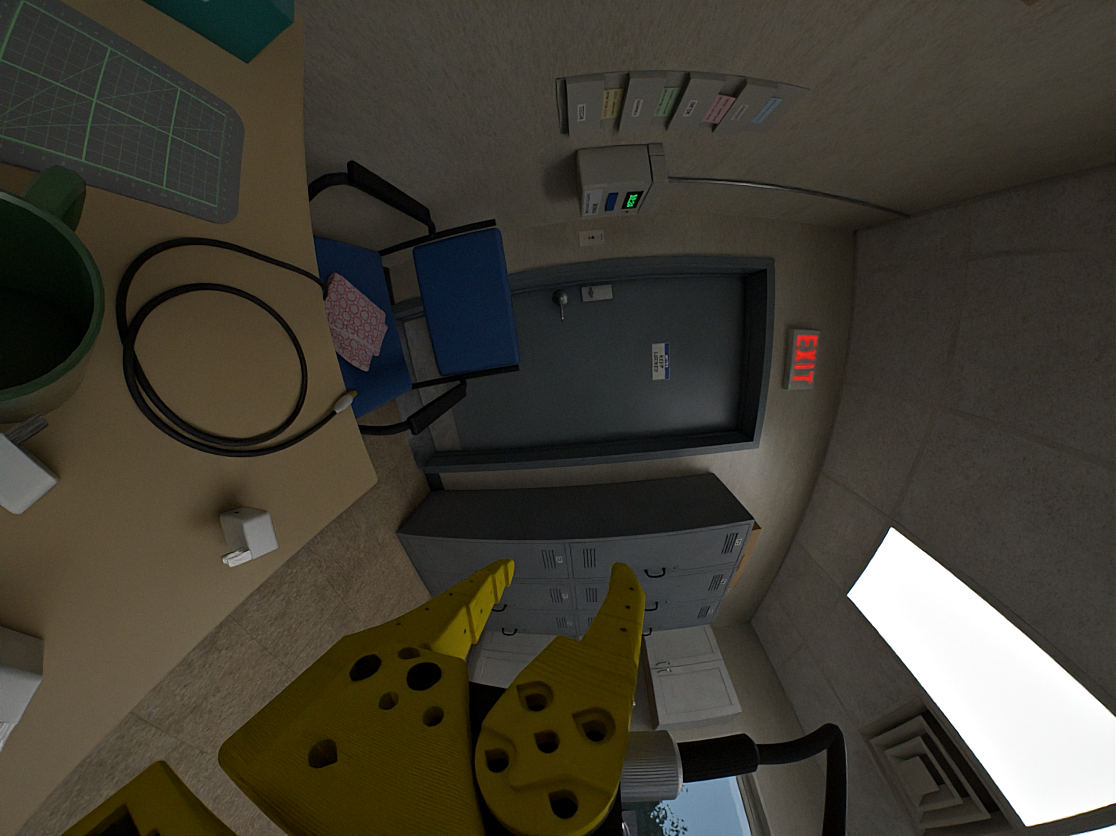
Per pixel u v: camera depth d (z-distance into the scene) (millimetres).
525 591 1188
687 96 293
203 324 109
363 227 651
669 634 1730
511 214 821
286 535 171
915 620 506
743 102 278
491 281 673
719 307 1128
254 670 380
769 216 791
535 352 1319
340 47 141
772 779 728
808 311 930
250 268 139
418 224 746
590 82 280
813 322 943
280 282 171
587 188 534
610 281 1151
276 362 175
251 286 143
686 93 286
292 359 192
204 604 92
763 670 1402
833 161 374
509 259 1022
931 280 458
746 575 1598
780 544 1463
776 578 1564
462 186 590
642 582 1089
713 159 498
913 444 632
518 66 249
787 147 383
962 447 425
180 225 78
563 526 1100
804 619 1196
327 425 235
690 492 1176
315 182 262
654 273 1073
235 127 86
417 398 1453
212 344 118
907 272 545
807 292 898
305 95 185
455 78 252
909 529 625
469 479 1471
